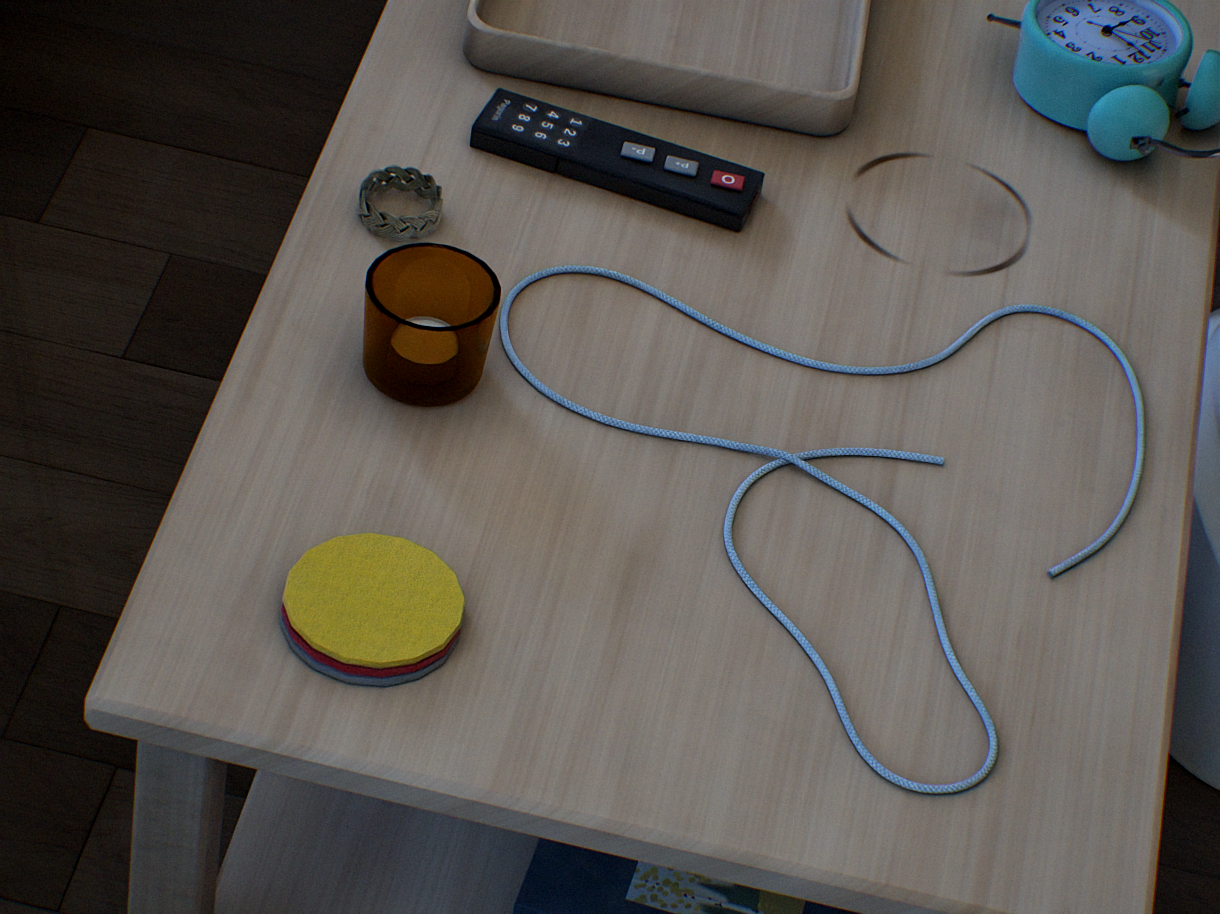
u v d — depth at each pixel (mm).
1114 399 1943
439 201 1959
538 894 1913
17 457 2415
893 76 2145
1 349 2496
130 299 2556
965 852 1673
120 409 2466
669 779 1681
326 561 1739
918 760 1714
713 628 1763
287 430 1828
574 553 1789
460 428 1848
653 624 1759
